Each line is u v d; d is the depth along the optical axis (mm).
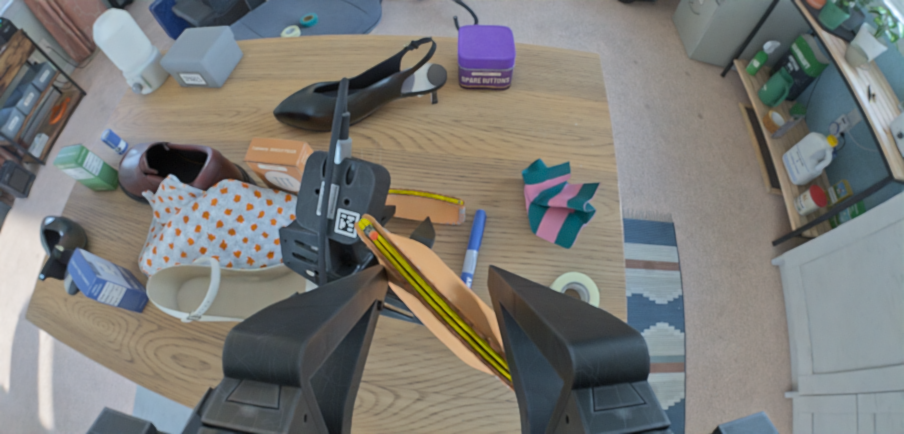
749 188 1275
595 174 443
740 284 1102
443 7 1754
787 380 933
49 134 1450
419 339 362
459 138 468
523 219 418
